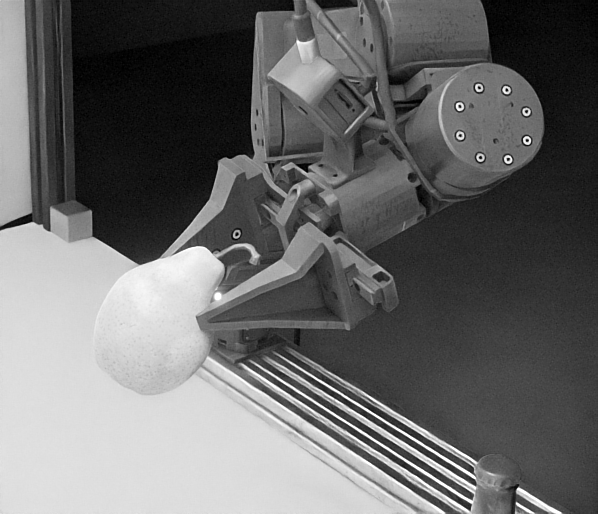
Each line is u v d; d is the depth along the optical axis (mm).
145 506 1148
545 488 2506
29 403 1288
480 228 3602
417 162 770
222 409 1297
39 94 1581
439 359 2934
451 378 2861
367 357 2925
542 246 3516
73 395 1306
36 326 1429
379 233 775
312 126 1030
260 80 1031
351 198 761
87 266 1568
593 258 3464
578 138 4306
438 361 2926
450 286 3269
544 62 5072
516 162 728
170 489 1173
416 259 3401
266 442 1248
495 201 3782
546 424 2713
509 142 729
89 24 4789
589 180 3971
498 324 3100
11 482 1169
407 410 2733
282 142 1036
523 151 730
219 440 1247
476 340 3023
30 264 1565
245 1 5234
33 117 1606
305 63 727
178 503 1154
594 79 4907
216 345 1336
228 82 4642
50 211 1635
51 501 1147
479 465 827
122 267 1571
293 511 1153
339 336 3006
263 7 5307
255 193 799
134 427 1260
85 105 4342
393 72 776
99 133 4112
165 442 1239
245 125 4250
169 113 4315
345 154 759
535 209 3744
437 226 3599
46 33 1545
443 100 722
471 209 3720
